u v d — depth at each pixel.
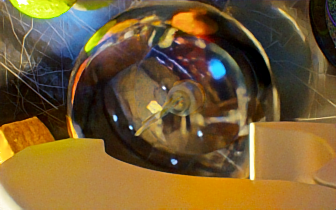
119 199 0.101
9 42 0.443
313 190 0.100
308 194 0.099
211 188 0.104
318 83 0.358
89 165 0.119
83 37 0.417
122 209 0.097
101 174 0.113
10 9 0.436
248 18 0.367
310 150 0.137
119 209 0.097
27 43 0.437
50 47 0.429
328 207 0.093
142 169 0.115
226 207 0.095
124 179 0.110
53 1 0.371
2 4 0.438
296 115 0.368
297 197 0.098
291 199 0.097
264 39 0.366
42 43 0.431
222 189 0.103
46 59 0.433
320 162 0.130
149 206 0.097
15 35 0.440
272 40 0.364
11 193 0.107
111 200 0.100
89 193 0.104
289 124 0.165
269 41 0.365
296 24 0.356
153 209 0.096
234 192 0.102
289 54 0.362
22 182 0.111
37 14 0.380
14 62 0.445
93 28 0.412
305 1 0.351
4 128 0.401
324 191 0.100
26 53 0.439
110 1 0.402
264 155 0.159
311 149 0.136
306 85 0.362
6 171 0.120
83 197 0.102
